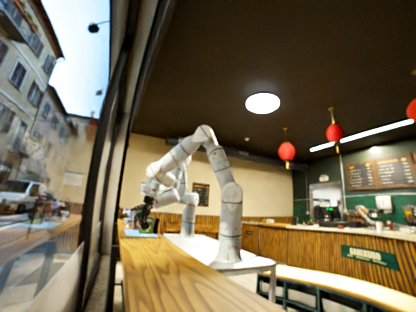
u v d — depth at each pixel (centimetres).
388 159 396.2
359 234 258.9
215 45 198.5
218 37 187.2
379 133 366.7
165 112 360.5
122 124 255.7
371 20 149.7
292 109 316.2
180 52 211.5
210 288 47.5
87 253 92.6
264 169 625.4
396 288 215.6
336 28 159.0
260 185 604.3
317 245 319.6
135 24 120.4
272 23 163.6
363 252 248.8
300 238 357.9
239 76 248.0
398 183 373.4
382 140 400.9
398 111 281.3
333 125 280.9
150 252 83.0
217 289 47.0
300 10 147.2
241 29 174.6
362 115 304.8
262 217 582.0
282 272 198.8
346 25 155.2
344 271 266.8
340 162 511.6
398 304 132.6
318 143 457.7
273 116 347.4
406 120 298.6
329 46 179.5
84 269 90.0
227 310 35.8
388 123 321.0
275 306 37.6
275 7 147.5
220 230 102.7
